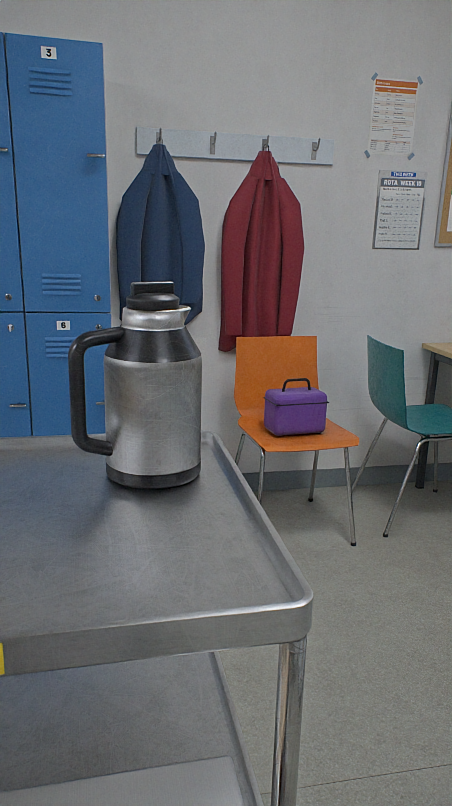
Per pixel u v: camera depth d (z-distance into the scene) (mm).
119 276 2625
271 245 2727
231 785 414
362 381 3085
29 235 2158
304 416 2526
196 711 939
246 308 2799
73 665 511
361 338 3021
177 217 2610
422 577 2396
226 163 2669
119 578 610
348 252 2889
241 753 851
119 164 2583
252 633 539
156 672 1016
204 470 886
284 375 2797
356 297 2958
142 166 2603
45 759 851
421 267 2985
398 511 2954
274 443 2433
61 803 399
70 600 572
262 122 2655
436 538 2706
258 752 1579
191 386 801
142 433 790
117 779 416
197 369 808
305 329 2948
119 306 2739
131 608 563
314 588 2297
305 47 2611
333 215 2827
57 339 2269
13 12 2369
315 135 2715
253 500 749
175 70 2533
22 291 2220
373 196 2842
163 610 561
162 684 991
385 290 2979
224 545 679
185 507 767
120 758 855
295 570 599
